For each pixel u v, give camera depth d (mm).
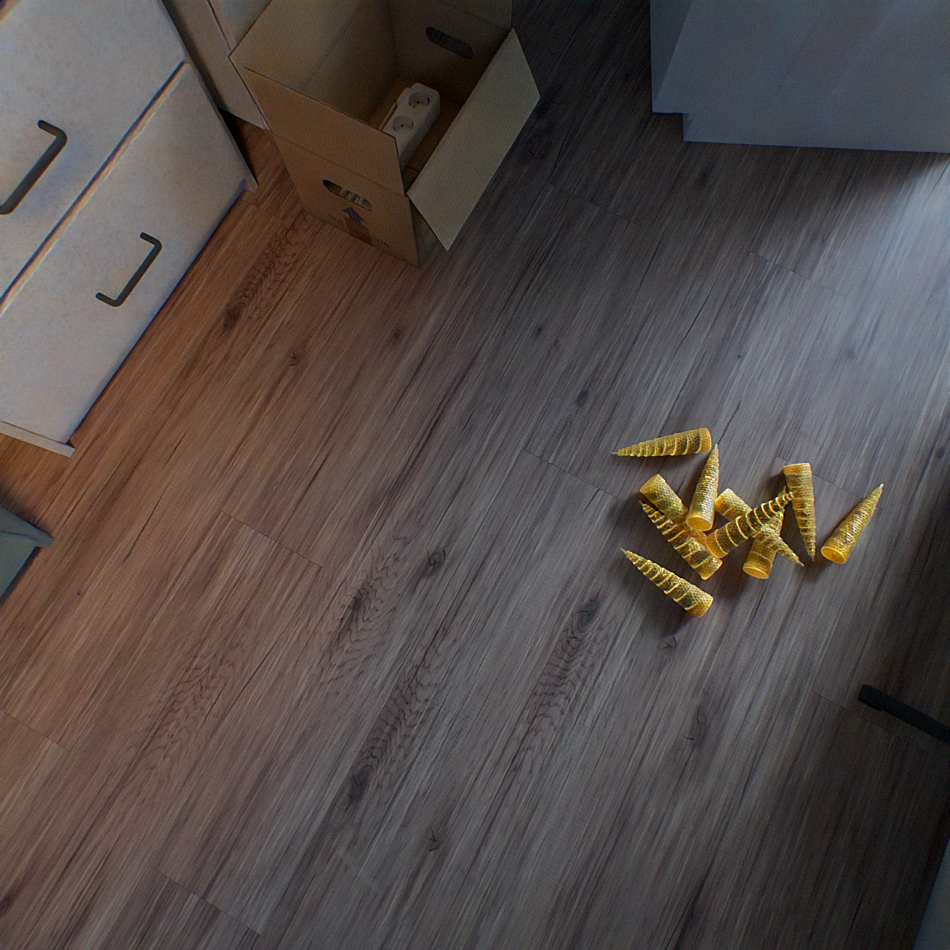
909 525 1015
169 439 1028
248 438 1030
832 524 1014
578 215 1128
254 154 1146
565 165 1150
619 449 1036
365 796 916
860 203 1143
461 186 976
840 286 1106
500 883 894
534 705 948
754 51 972
